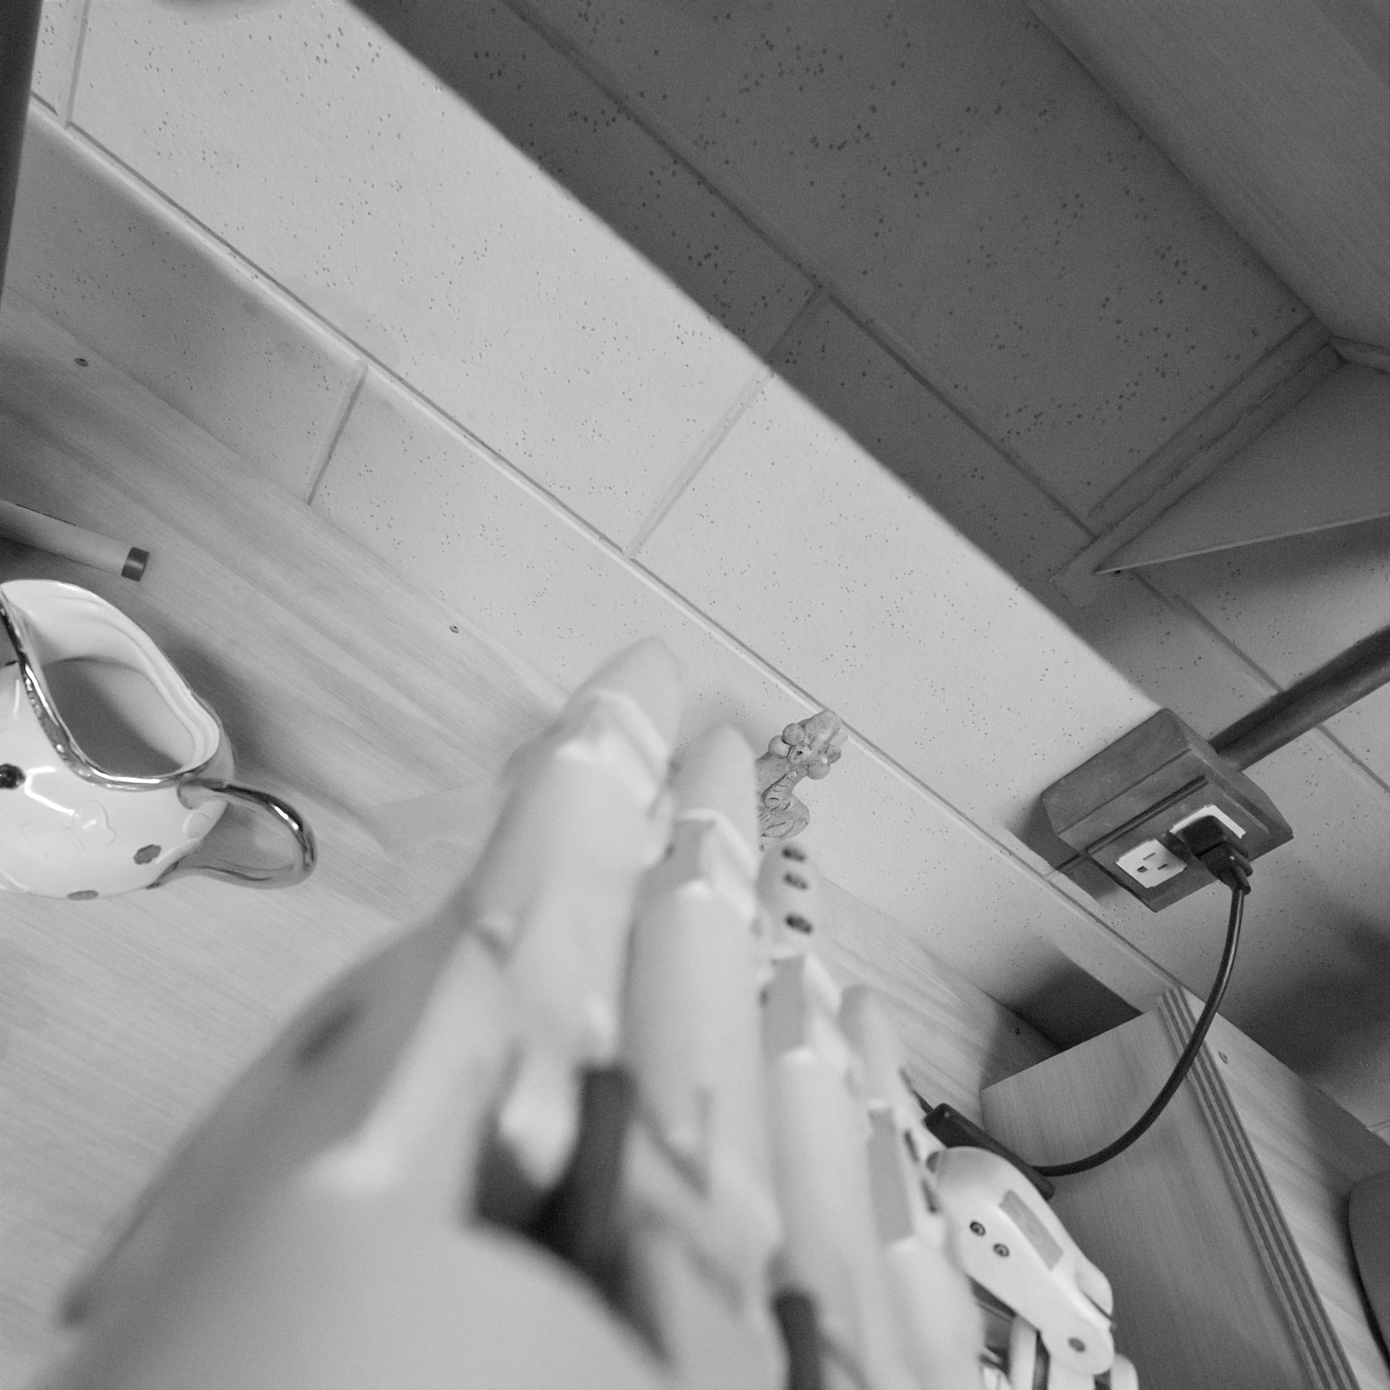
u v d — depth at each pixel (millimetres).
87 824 259
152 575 421
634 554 515
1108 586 463
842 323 422
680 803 99
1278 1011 620
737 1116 56
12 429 427
